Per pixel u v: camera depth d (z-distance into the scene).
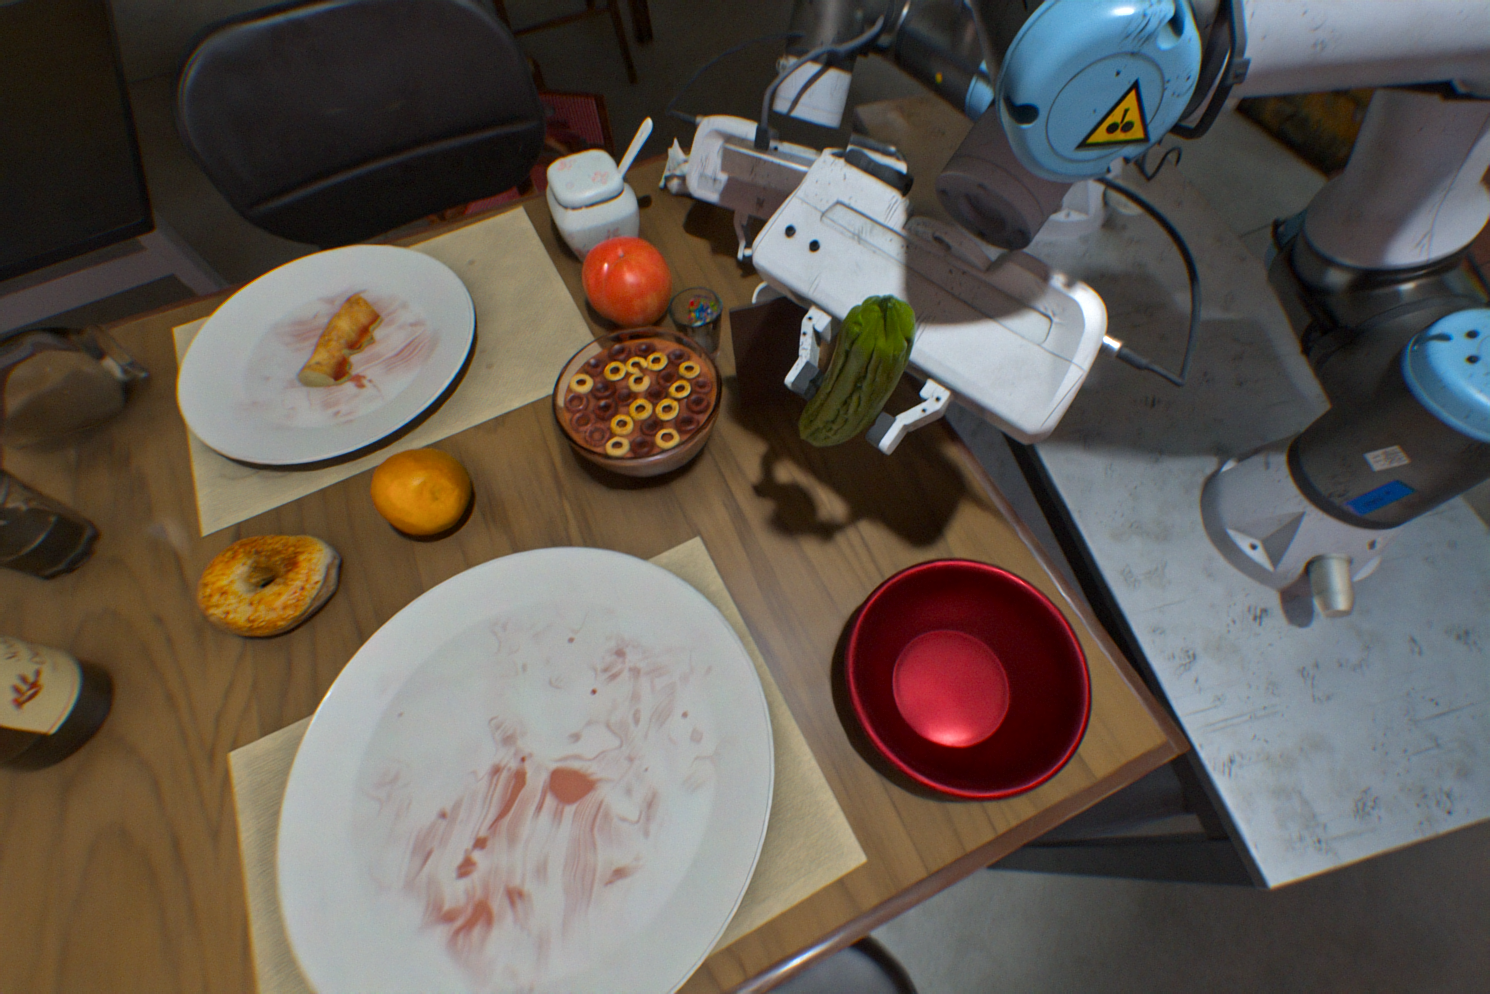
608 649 0.494
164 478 0.583
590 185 0.637
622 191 0.653
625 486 0.570
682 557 0.537
